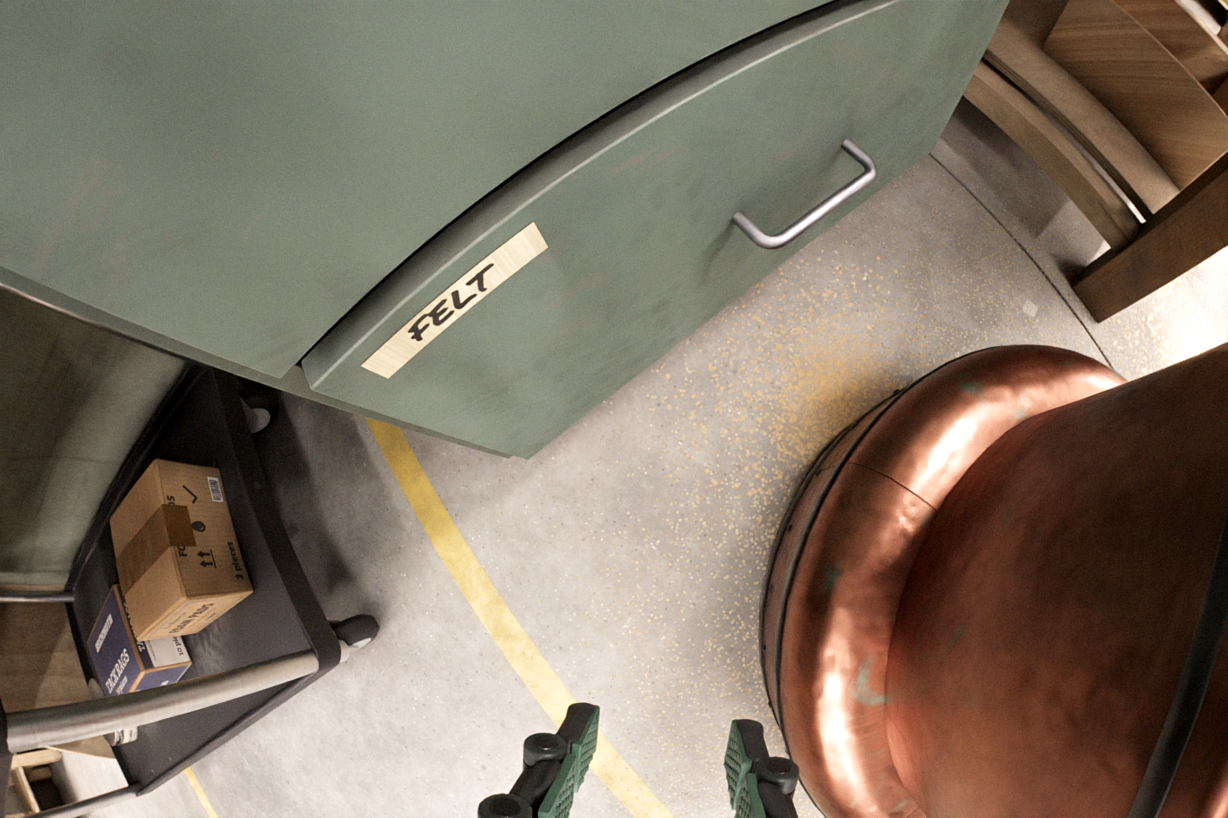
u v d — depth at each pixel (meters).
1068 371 0.287
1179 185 0.307
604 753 0.466
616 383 0.445
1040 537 0.162
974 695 0.161
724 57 0.184
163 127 0.066
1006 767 0.119
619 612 0.501
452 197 0.154
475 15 0.099
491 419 0.332
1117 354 0.443
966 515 0.245
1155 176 0.324
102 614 0.362
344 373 0.189
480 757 0.485
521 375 0.307
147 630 0.325
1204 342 0.401
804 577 0.328
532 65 0.126
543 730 0.483
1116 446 0.138
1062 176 0.394
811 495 0.406
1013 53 0.393
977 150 0.540
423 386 0.242
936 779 0.175
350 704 0.523
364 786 0.493
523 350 0.282
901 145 0.384
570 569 0.519
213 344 0.126
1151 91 0.267
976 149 0.541
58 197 0.053
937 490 0.290
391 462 0.583
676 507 0.515
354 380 0.198
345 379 0.193
